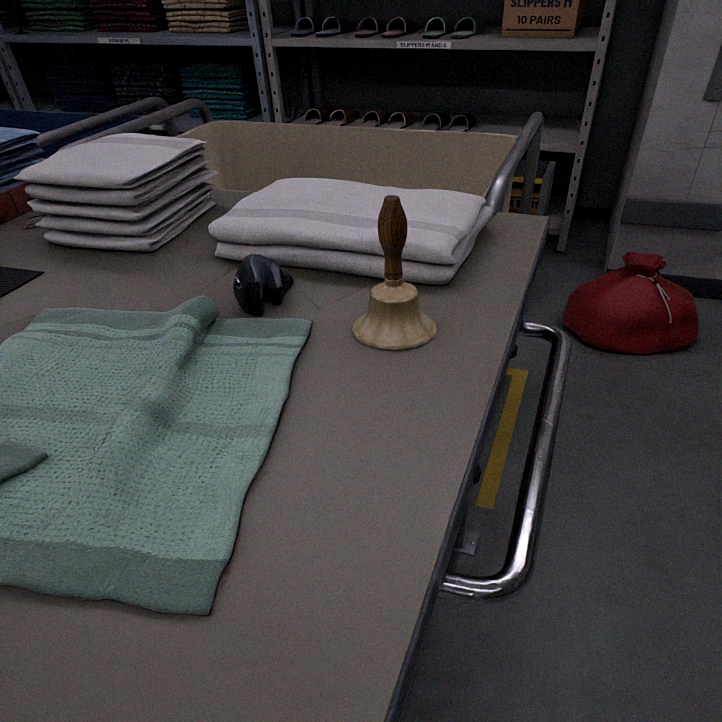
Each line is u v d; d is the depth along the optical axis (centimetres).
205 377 56.5
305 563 39.9
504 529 140.1
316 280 72.9
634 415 171.9
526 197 144.2
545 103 262.9
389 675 33.7
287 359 57.8
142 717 32.2
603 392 180.8
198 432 50.0
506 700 108.8
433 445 48.8
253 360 58.3
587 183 280.7
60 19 266.2
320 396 54.4
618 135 263.3
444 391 54.6
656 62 205.0
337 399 54.0
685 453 159.0
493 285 70.8
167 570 39.1
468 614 122.8
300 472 46.7
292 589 38.3
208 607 36.8
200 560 39.4
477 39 218.2
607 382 184.8
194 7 247.3
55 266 77.9
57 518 42.8
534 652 116.0
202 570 38.9
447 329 63.1
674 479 151.6
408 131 140.3
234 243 76.9
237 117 273.8
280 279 71.9
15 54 318.2
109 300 70.1
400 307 58.8
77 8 268.5
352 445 49.0
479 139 137.2
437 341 61.3
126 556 39.8
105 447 46.4
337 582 38.6
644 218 210.9
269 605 37.4
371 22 245.0
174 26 255.5
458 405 52.9
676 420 169.7
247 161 157.3
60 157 80.5
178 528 42.0
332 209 77.3
